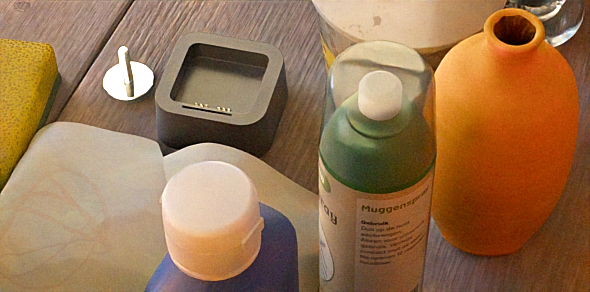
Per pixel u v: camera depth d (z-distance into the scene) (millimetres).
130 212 637
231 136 695
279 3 787
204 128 695
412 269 594
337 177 542
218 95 715
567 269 661
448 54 604
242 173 450
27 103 697
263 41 766
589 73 747
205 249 439
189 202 442
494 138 579
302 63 754
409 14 643
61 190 655
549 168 599
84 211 641
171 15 782
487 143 582
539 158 589
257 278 468
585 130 720
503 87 576
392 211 548
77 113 733
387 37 638
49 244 625
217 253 442
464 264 664
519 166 589
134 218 635
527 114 575
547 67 584
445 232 655
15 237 627
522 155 585
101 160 680
